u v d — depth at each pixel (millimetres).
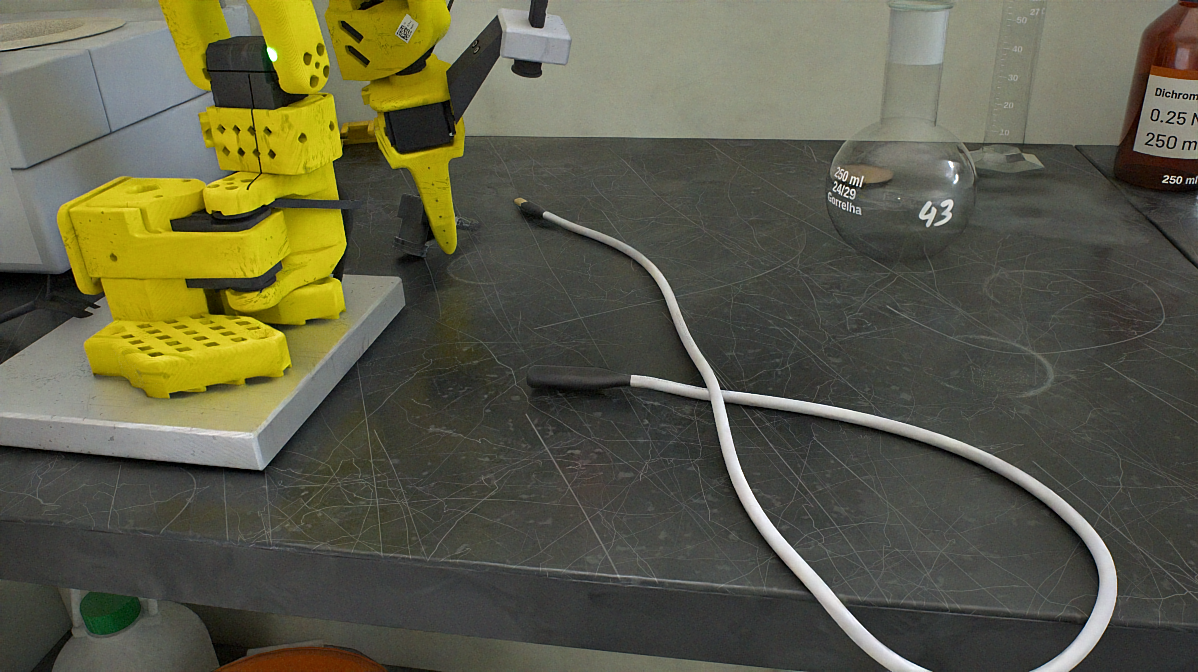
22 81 487
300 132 384
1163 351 414
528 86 771
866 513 320
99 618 947
